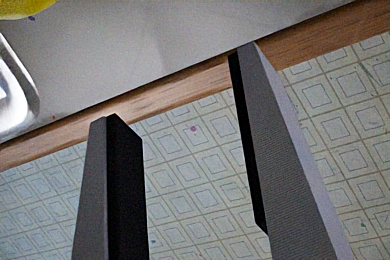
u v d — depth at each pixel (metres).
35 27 0.314
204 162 1.620
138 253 0.116
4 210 2.033
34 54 0.323
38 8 0.248
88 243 0.114
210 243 1.755
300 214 0.097
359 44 1.311
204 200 1.684
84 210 0.119
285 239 0.096
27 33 0.318
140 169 0.129
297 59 0.270
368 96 1.361
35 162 1.861
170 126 1.604
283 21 0.263
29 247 2.081
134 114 0.318
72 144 0.346
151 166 1.695
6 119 0.348
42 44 0.318
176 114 1.578
